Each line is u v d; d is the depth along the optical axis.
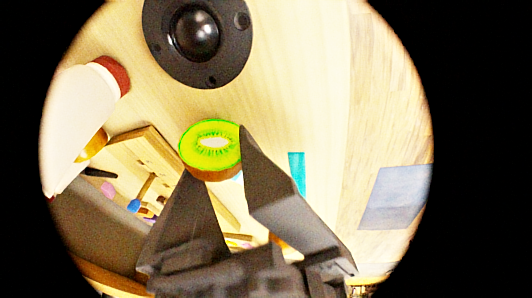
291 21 0.087
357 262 2.889
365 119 0.909
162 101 0.153
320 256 0.082
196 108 0.149
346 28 0.082
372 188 1.306
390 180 1.175
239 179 0.196
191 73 0.105
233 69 0.096
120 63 0.132
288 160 0.168
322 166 0.163
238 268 0.056
